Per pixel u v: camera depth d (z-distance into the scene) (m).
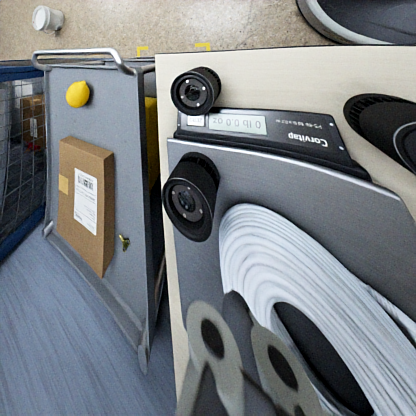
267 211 0.275
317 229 0.264
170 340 0.509
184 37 1.351
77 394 0.476
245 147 0.320
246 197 0.302
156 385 0.473
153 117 0.771
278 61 0.334
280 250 0.239
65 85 0.719
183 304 0.342
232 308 0.141
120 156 0.564
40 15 1.911
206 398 0.086
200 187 0.266
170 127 0.425
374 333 0.215
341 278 0.234
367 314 0.220
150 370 0.484
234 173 0.314
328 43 0.938
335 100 0.290
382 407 0.214
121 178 0.555
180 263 0.347
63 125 0.709
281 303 0.281
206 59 0.402
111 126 0.592
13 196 0.905
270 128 0.310
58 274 0.618
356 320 0.214
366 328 0.213
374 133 0.231
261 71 0.346
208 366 0.092
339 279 0.231
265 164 0.294
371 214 0.245
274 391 0.118
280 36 1.051
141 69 0.568
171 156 0.374
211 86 0.309
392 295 0.242
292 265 0.234
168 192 0.285
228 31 1.205
